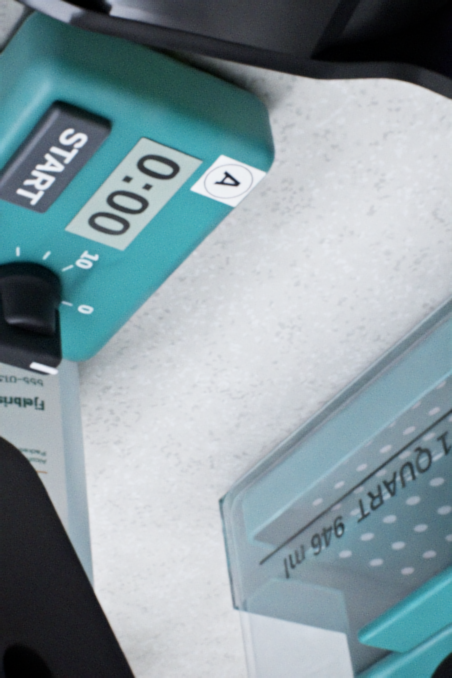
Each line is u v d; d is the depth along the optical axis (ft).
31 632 0.174
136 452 1.791
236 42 0.789
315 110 1.388
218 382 1.701
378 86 1.374
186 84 1.274
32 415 1.497
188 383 1.696
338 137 1.419
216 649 2.221
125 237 1.341
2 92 1.227
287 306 1.609
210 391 1.713
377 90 1.378
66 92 1.203
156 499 1.878
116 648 0.185
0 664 0.166
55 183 1.261
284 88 1.362
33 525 0.187
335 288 1.595
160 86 1.250
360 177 1.466
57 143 1.225
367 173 1.463
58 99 1.206
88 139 1.226
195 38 0.783
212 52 0.792
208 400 1.726
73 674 0.175
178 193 1.307
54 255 1.351
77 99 1.209
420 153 1.450
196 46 0.787
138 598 2.071
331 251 1.547
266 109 1.331
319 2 0.775
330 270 1.571
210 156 1.277
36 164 1.241
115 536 1.936
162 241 1.354
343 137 1.420
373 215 1.512
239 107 1.302
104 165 1.270
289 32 0.789
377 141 1.430
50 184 1.261
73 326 1.433
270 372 1.698
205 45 0.787
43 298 1.344
